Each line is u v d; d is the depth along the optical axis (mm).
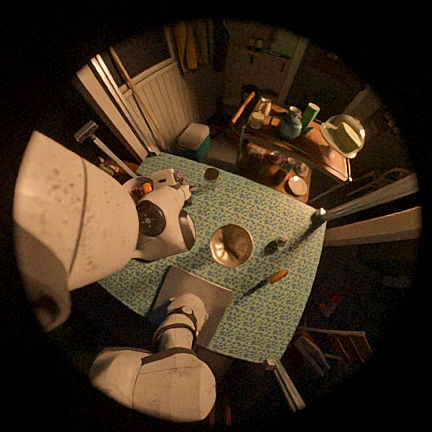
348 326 959
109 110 466
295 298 460
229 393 819
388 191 216
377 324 900
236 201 567
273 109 628
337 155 556
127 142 708
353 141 394
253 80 1270
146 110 683
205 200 570
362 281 1091
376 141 813
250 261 504
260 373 889
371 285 1065
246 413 711
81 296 1041
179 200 299
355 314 990
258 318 445
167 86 747
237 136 1521
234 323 442
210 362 942
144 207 191
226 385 855
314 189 1398
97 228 56
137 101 621
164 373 120
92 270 58
